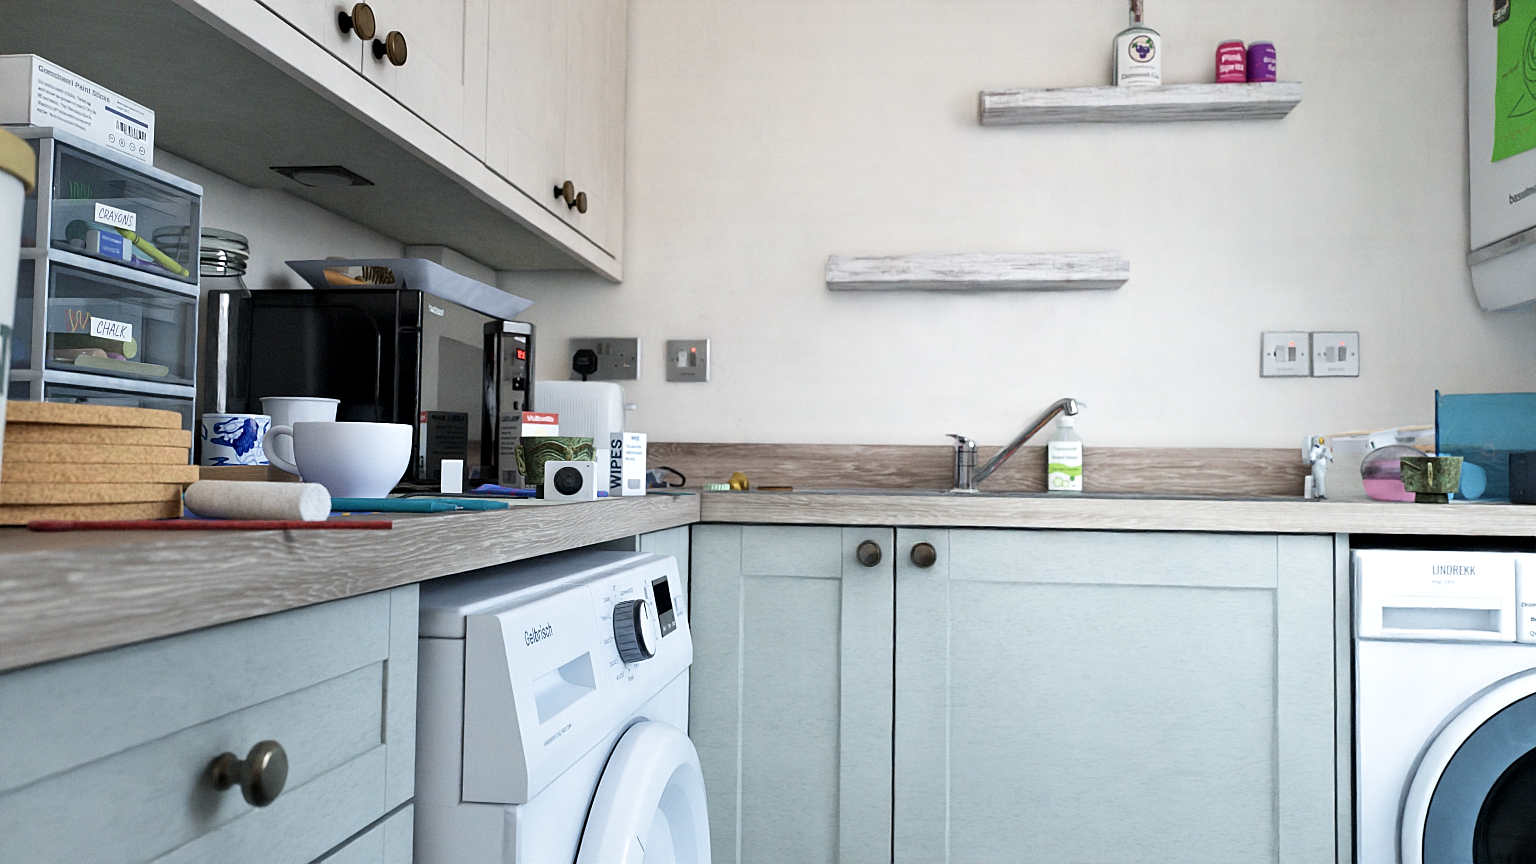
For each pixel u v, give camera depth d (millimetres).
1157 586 1655
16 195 489
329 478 919
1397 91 2215
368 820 721
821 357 2328
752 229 2356
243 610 549
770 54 2368
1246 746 1633
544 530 995
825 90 2351
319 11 1164
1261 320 2227
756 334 2346
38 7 1007
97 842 487
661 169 2385
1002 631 1681
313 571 613
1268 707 1632
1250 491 2197
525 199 1784
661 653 1235
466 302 1612
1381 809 1591
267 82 1197
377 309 1461
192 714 544
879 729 1690
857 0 2351
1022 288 2269
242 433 1273
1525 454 1673
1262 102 2141
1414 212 2202
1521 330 2169
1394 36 2220
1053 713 1667
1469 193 2191
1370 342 2201
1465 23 2206
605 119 2245
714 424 2348
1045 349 2275
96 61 1140
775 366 2338
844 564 1707
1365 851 1591
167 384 1017
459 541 809
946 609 1686
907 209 2320
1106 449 2233
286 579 587
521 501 1153
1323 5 2239
